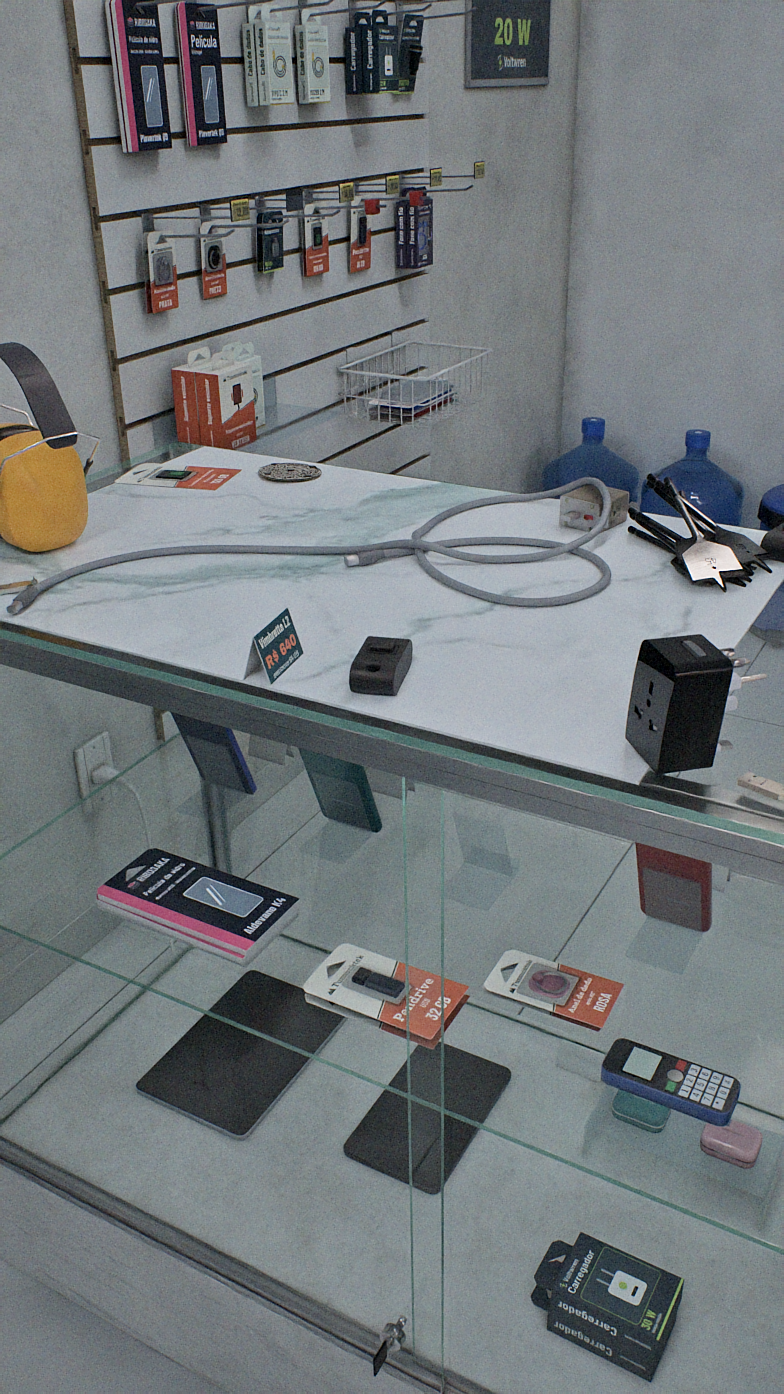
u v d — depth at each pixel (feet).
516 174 9.381
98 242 5.613
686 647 2.358
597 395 11.070
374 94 7.309
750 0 9.153
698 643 2.364
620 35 9.707
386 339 8.061
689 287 10.260
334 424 7.716
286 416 7.221
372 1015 3.428
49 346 5.524
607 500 3.575
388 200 7.258
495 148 8.978
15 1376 4.532
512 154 9.246
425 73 7.772
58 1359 4.589
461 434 9.514
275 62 6.158
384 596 3.230
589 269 10.622
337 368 7.568
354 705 2.675
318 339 7.346
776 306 9.975
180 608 3.182
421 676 2.797
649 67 9.699
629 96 9.864
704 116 9.647
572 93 9.975
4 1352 4.619
